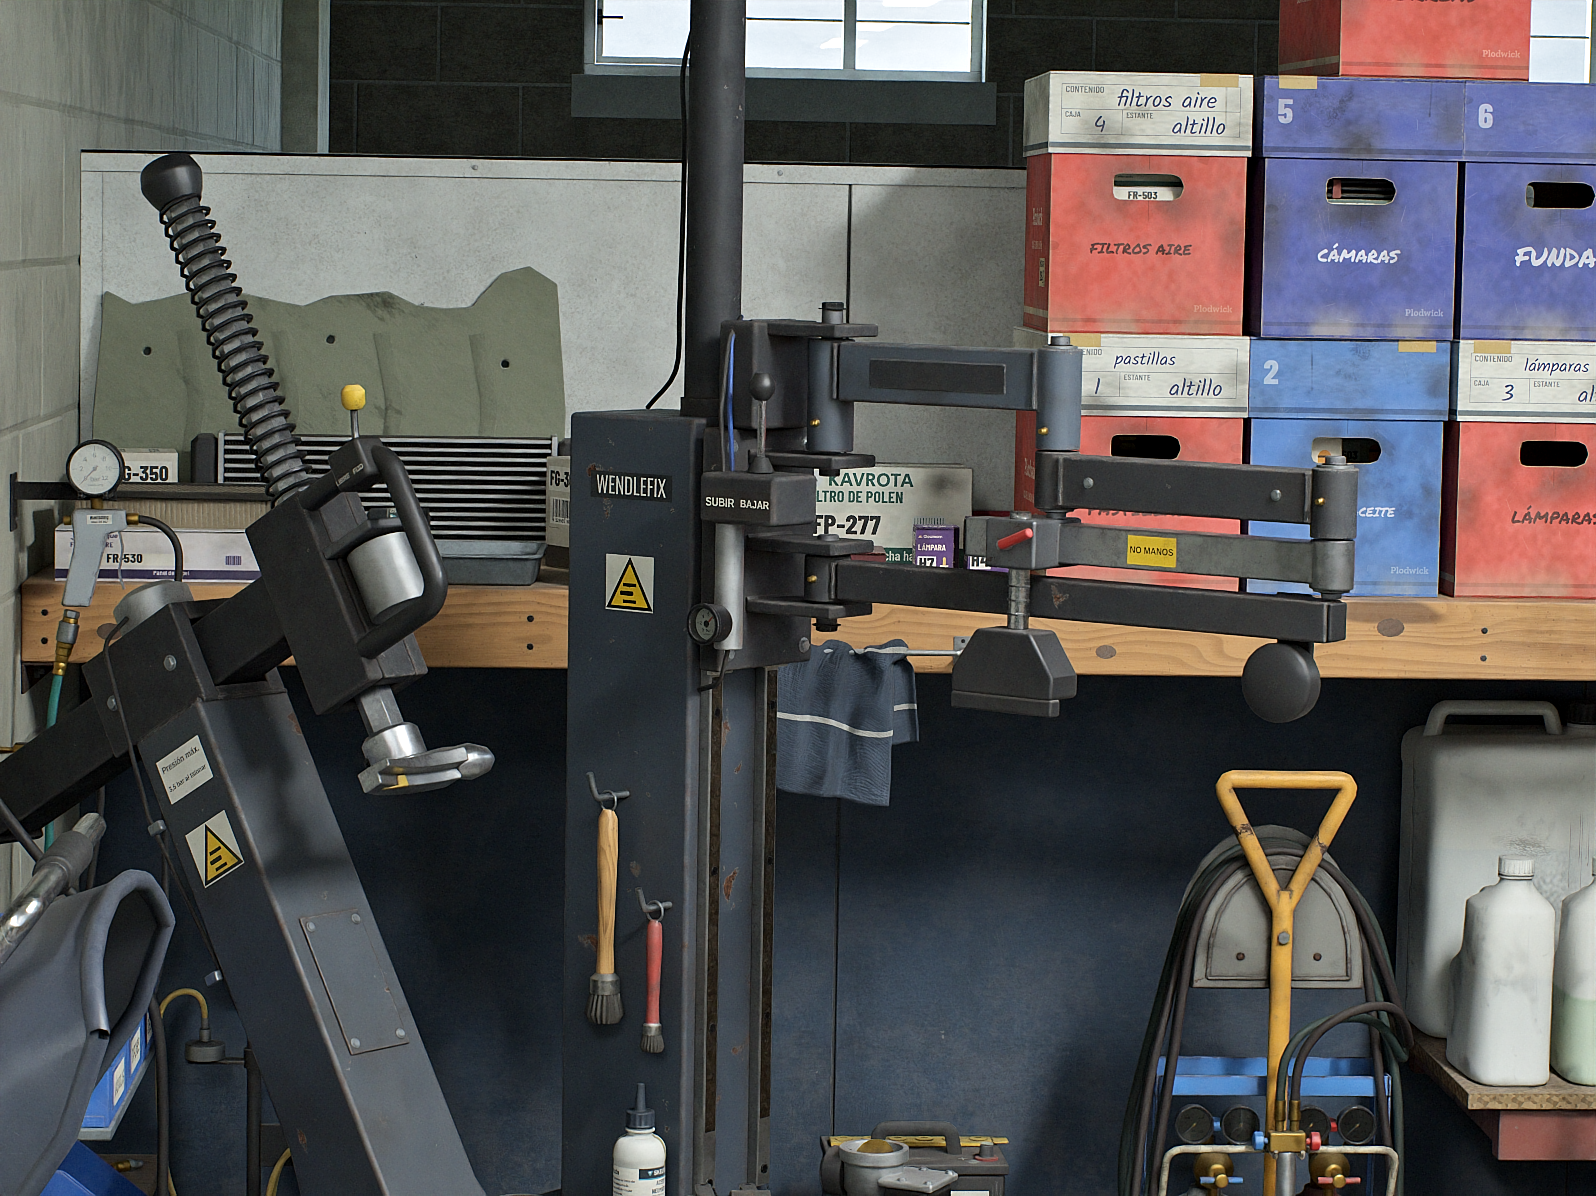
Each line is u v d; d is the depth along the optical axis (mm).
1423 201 5102
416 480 5492
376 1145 4316
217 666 4453
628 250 5616
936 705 5699
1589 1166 5814
